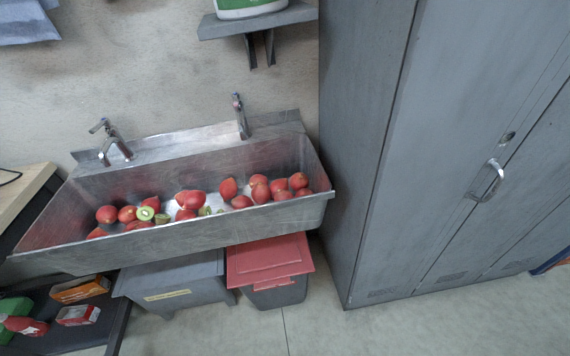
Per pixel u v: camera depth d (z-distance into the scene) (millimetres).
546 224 769
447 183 540
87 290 1126
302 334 1104
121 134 839
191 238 670
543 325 1010
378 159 486
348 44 515
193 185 898
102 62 682
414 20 312
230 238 707
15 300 1129
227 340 1128
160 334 1186
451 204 603
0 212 666
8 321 951
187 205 786
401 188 527
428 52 329
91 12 604
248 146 829
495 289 1132
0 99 708
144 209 807
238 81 775
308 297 1220
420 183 525
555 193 643
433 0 286
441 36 316
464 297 1125
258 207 601
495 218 689
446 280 995
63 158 869
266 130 870
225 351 1096
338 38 562
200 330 1175
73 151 850
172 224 597
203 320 1207
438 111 399
